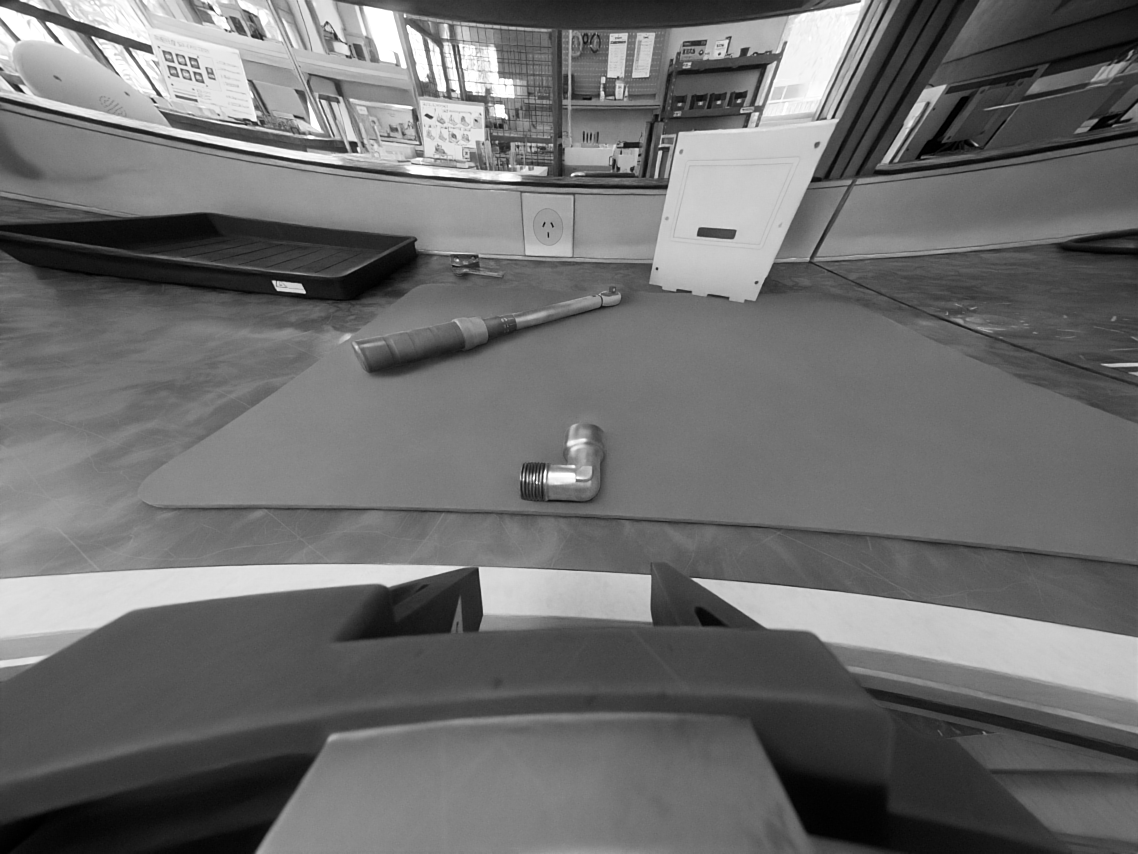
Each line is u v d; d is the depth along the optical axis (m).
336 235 0.551
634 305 0.414
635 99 4.585
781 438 0.223
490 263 0.559
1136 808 0.262
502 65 2.837
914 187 0.517
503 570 0.153
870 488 0.192
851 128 0.510
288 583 0.150
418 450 0.208
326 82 2.882
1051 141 0.552
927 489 0.193
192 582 0.152
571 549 0.162
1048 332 0.347
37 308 0.339
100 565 0.160
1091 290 0.419
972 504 0.187
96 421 0.229
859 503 0.184
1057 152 0.504
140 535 0.170
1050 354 0.315
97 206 0.589
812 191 0.515
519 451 0.209
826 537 0.171
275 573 0.153
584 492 0.166
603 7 0.625
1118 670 0.141
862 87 0.481
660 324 0.369
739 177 0.366
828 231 0.547
